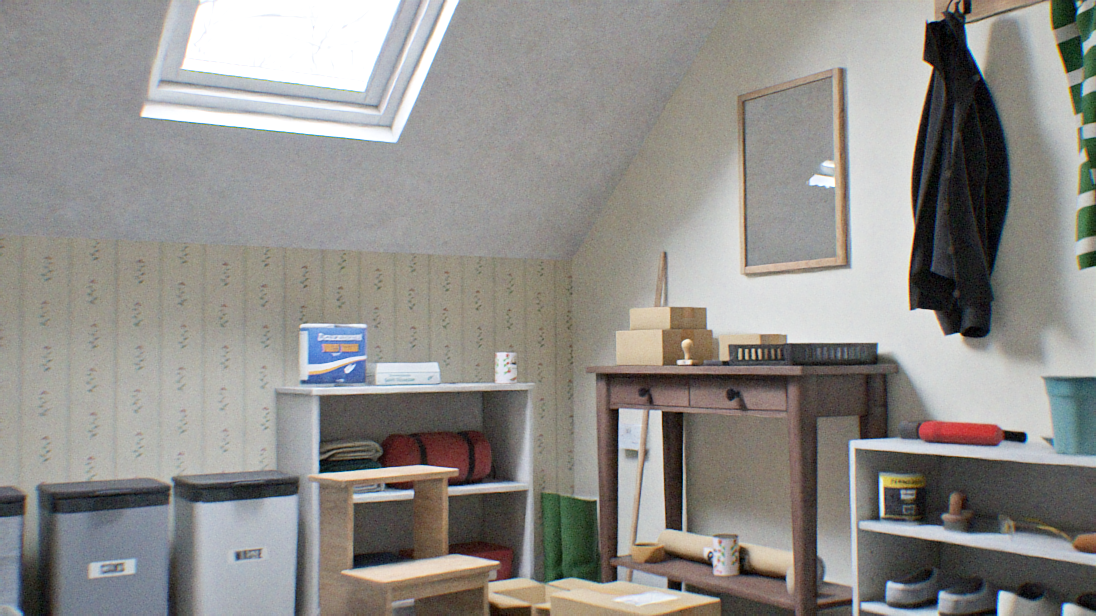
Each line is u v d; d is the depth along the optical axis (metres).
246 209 3.620
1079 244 2.514
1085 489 2.594
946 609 2.559
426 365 3.845
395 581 3.028
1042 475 2.685
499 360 3.931
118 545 3.189
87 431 3.453
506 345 4.245
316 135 3.492
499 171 3.899
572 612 3.003
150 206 3.472
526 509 3.891
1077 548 2.304
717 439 3.692
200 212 3.561
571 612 3.006
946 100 2.799
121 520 3.194
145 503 3.229
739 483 3.601
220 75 3.337
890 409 3.104
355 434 3.891
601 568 3.631
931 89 2.867
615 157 4.056
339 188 3.694
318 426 3.493
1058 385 2.343
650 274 4.003
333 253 3.899
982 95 2.840
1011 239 2.801
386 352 3.986
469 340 4.163
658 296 3.898
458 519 4.084
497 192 3.975
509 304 4.260
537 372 4.311
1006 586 2.660
